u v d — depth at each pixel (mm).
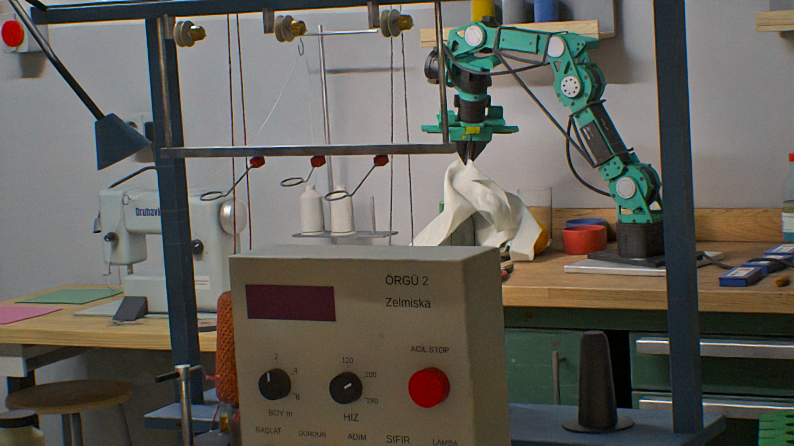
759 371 3464
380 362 1814
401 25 2137
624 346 3795
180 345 2672
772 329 3441
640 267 3677
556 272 3768
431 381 1771
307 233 4380
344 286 1821
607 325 3594
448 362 1779
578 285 3596
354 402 1834
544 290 3609
